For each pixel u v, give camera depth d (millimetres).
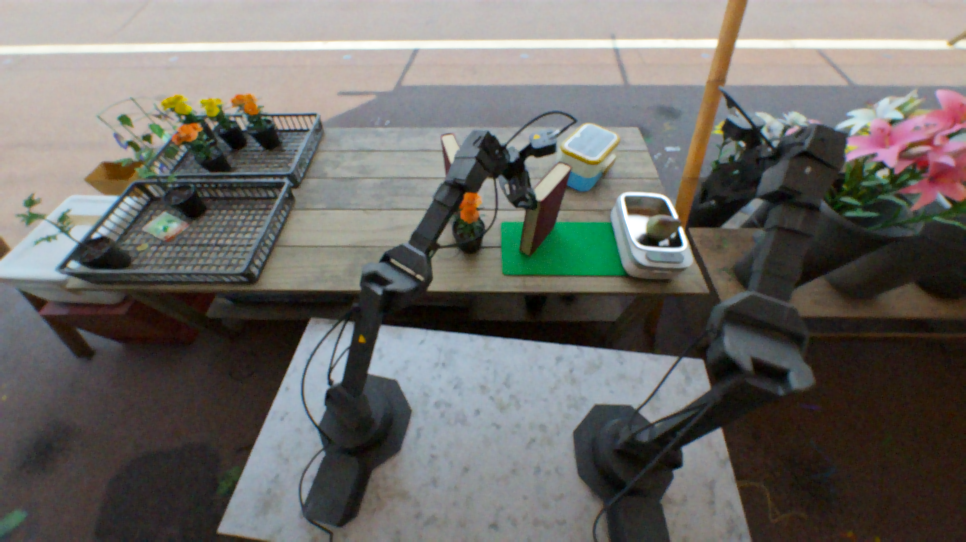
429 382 783
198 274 798
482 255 898
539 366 802
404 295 507
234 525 633
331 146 1181
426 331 857
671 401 753
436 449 704
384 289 495
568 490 660
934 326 1281
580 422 722
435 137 1205
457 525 630
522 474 676
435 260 891
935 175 553
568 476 673
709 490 657
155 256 904
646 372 791
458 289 838
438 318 1194
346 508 614
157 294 997
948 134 592
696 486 661
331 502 609
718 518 631
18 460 1078
